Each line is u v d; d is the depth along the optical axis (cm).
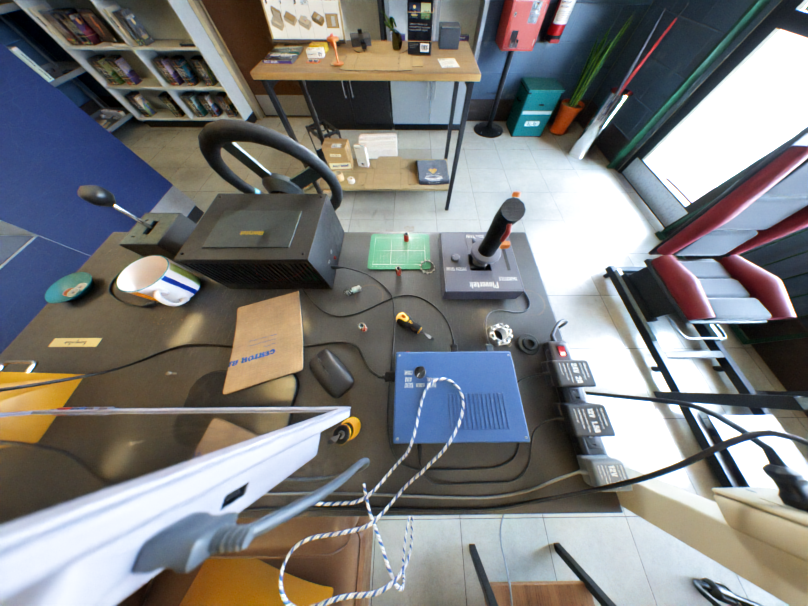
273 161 195.4
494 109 206.9
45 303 91.3
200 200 168.9
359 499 29.0
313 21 100.6
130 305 43.9
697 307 89.7
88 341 40.2
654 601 72.5
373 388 36.7
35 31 174.0
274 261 35.4
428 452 32.4
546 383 37.3
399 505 29.5
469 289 40.6
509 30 153.5
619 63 188.8
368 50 104.1
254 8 167.8
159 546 7.1
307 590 42.7
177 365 38.3
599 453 30.5
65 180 96.6
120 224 114.8
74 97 198.8
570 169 193.1
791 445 85.8
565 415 30.4
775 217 86.1
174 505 7.5
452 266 43.2
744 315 89.9
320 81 184.3
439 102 198.6
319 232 39.4
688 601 72.5
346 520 41.3
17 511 5.7
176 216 46.7
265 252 35.5
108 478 7.6
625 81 152.2
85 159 102.6
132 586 6.9
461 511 28.9
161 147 205.2
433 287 46.5
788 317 88.7
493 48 184.5
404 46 107.5
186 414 23.9
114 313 43.0
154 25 170.7
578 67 196.0
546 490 30.4
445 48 106.2
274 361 37.3
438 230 155.2
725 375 108.1
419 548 78.0
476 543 78.8
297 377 36.8
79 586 5.8
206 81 189.5
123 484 6.7
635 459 91.2
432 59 99.5
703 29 134.2
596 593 60.3
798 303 101.4
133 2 160.3
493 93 213.2
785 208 82.8
